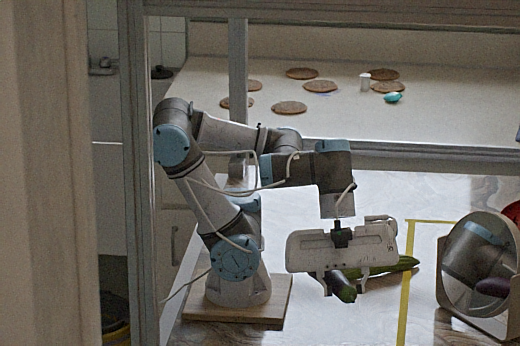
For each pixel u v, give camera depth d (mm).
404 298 2873
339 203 2585
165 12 2158
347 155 2606
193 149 2608
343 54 4168
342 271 2926
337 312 2821
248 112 3791
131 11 2173
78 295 1322
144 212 2283
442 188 3385
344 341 2715
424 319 2792
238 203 2756
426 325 2770
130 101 2218
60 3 1216
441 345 2698
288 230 3174
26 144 1142
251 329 2760
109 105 4244
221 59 4204
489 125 3693
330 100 3873
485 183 3411
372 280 2948
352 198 2601
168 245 3809
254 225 2720
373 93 3924
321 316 2807
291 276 2933
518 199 3323
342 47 4161
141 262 2326
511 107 3817
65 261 1273
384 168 3654
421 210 3269
